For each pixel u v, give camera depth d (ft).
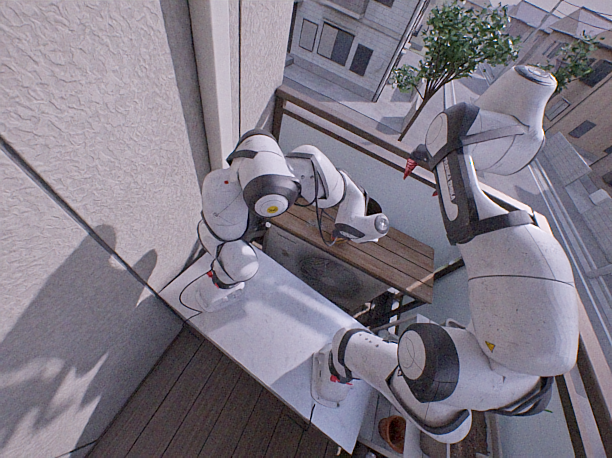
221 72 1.778
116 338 2.505
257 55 2.391
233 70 2.163
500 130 1.096
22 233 1.217
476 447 1.941
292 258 4.461
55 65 1.020
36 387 1.789
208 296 2.757
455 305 3.637
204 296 2.776
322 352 2.746
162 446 3.378
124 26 1.192
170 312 3.505
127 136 1.513
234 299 3.004
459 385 0.910
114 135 1.429
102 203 1.579
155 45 1.389
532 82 1.076
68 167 1.275
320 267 4.597
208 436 3.603
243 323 2.891
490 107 1.256
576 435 1.683
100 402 2.831
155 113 1.623
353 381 2.832
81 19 1.023
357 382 2.837
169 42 1.461
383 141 3.044
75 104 1.163
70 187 1.335
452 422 1.037
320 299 3.355
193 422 3.625
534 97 1.089
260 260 3.467
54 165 1.207
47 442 2.228
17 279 1.299
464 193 1.022
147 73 1.430
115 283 2.081
